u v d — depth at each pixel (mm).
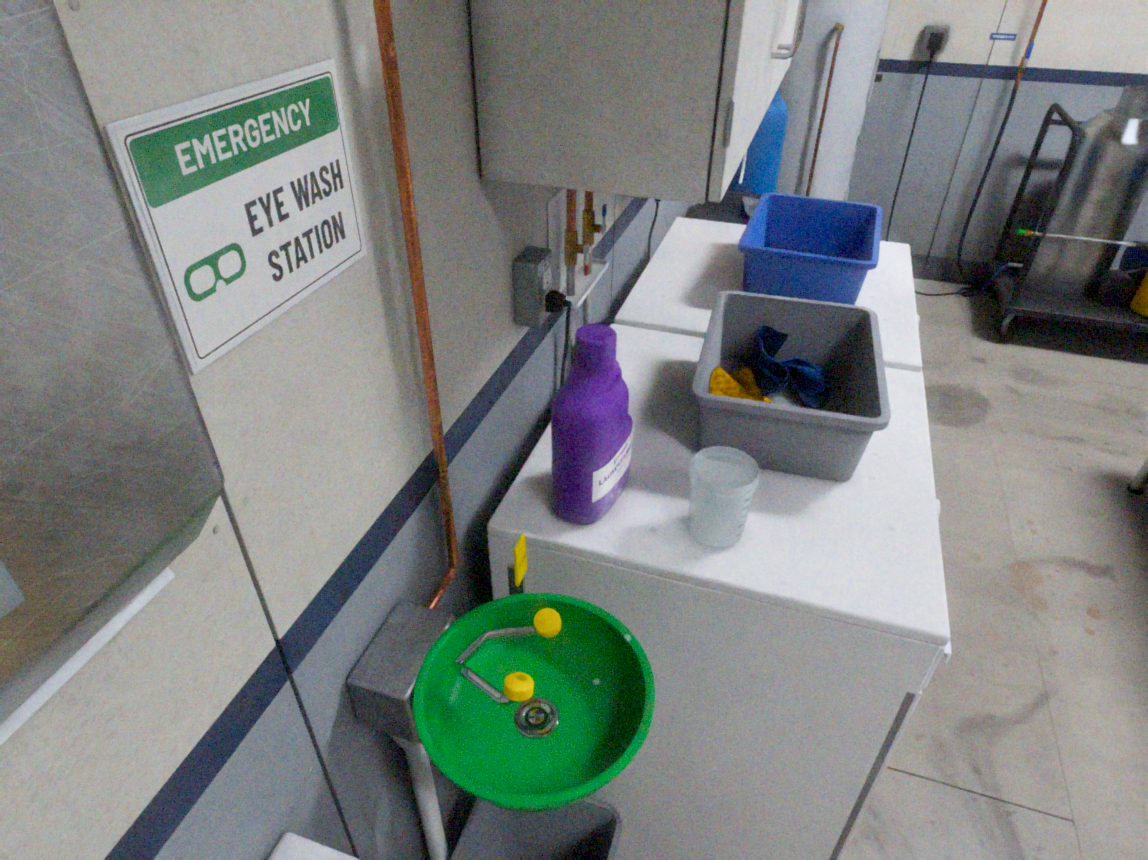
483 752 910
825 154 3391
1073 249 3314
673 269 1858
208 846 721
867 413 1182
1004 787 1763
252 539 695
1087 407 3084
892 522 1107
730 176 971
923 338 3563
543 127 938
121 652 570
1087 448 2854
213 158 558
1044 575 2316
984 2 3345
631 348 1531
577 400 991
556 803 791
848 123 3340
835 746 1129
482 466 1236
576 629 1029
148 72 495
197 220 555
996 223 3839
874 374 1201
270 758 795
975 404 3099
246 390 647
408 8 772
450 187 937
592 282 1461
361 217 763
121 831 606
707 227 2096
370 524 907
